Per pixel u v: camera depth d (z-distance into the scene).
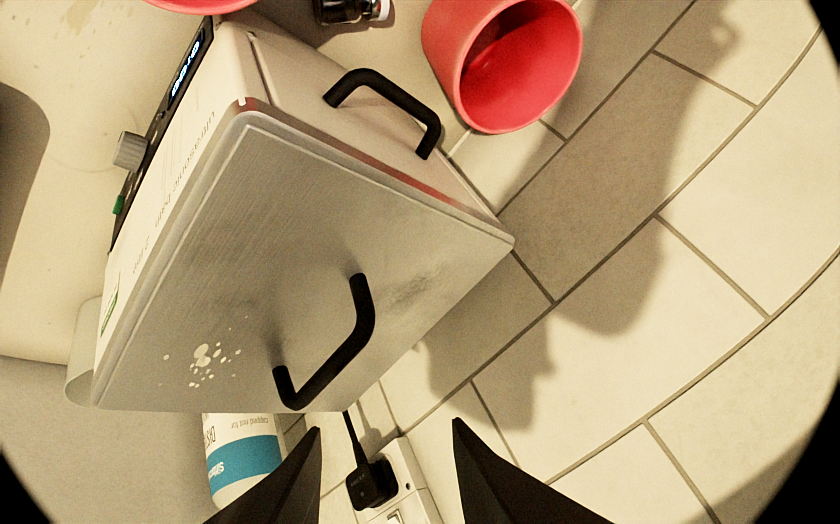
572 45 0.292
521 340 0.322
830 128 0.205
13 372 0.373
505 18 0.339
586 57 0.351
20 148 0.265
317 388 0.196
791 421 0.185
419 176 0.206
